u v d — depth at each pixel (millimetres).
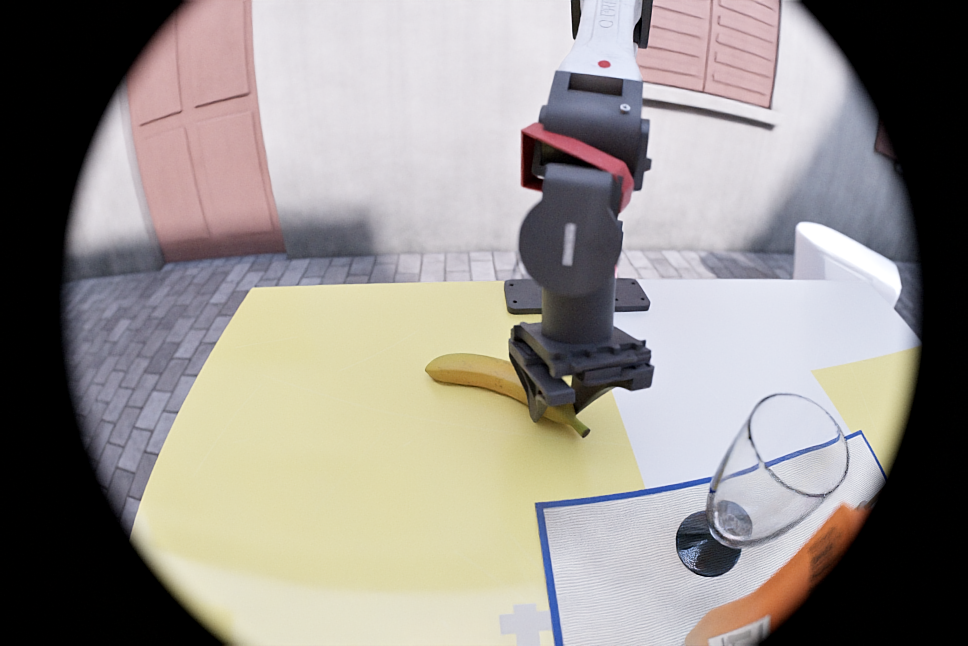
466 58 1639
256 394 402
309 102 1669
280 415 382
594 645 214
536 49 1634
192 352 1496
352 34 1510
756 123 1863
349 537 285
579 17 380
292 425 373
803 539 254
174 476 300
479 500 321
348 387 421
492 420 393
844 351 468
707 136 1913
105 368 1339
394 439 370
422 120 1793
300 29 1452
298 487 317
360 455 352
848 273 1411
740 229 2270
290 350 463
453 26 1544
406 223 2096
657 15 1548
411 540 288
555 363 279
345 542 280
